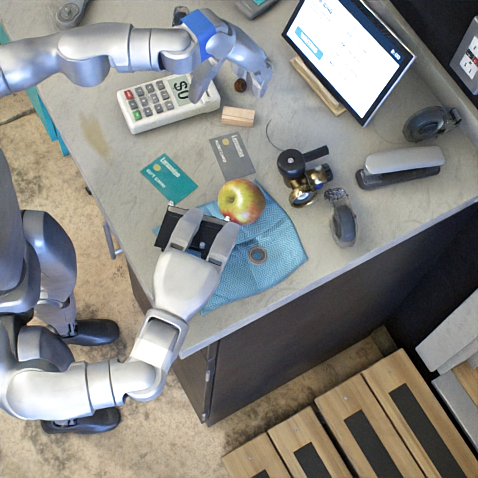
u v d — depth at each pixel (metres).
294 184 1.152
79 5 1.289
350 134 1.238
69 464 1.835
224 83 1.265
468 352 1.619
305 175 1.156
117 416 1.875
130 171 1.178
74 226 2.113
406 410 1.773
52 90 1.234
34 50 0.982
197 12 0.998
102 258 2.077
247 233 1.144
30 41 0.989
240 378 1.538
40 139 2.229
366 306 1.603
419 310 1.754
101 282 2.046
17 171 2.176
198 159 1.197
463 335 1.565
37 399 0.873
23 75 0.983
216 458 1.866
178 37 0.981
